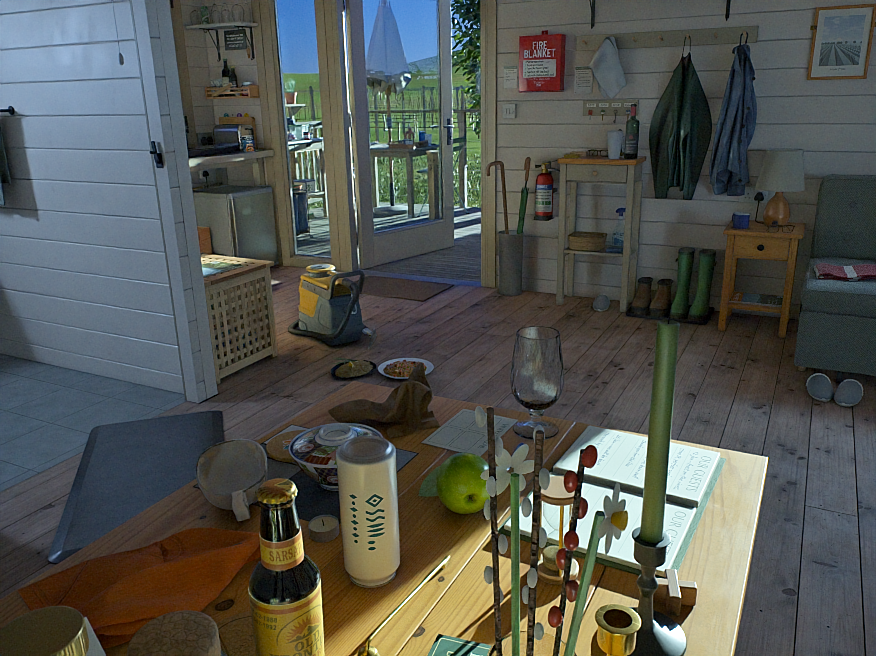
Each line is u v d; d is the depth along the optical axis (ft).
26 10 10.185
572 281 15.506
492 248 16.215
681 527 3.006
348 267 18.178
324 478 3.282
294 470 3.595
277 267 18.932
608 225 14.927
